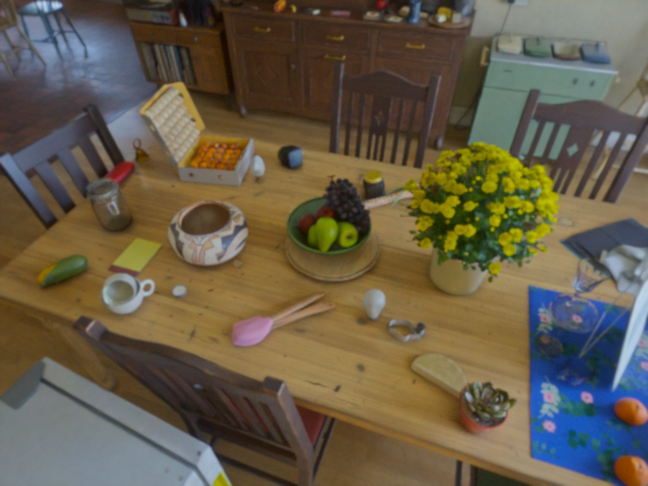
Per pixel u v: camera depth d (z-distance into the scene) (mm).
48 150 1464
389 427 937
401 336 1087
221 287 1237
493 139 2947
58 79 4210
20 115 3653
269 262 1310
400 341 1098
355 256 1289
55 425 853
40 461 803
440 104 2925
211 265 1302
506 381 1014
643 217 1450
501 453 895
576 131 1443
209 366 703
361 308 1177
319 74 3083
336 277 1234
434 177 1005
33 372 929
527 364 1047
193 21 3232
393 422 945
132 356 793
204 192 1576
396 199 1503
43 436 837
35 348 1955
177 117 1601
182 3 3329
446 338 1104
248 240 1383
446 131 3386
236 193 1570
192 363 698
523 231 949
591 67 2473
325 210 1224
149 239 1391
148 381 958
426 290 1222
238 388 706
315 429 1219
